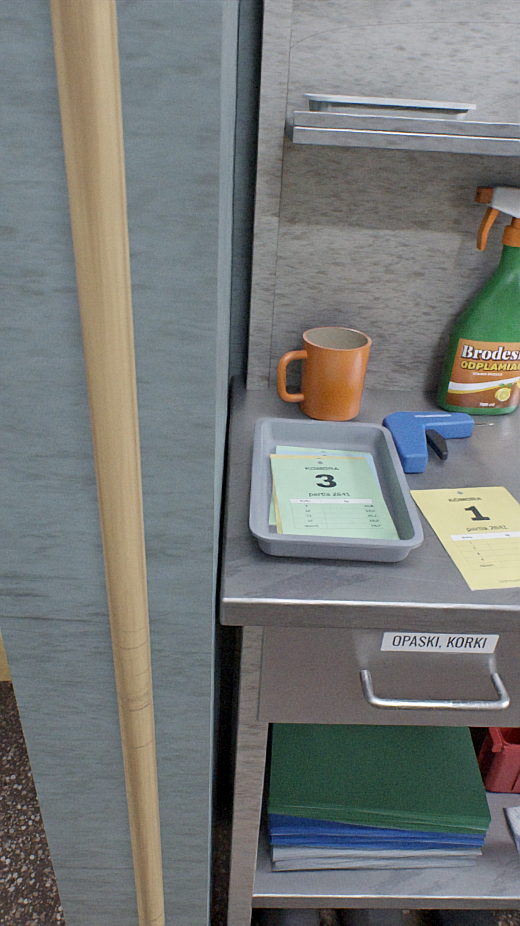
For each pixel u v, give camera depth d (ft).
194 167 0.977
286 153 2.347
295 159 2.358
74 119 0.797
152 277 1.062
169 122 0.945
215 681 2.193
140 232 1.025
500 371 2.557
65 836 1.927
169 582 1.410
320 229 2.488
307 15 2.132
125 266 0.913
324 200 2.433
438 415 2.469
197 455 1.242
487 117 2.297
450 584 1.743
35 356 1.131
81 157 0.818
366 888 2.616
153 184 0.988
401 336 2.720
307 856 2.608
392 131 1.914
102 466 1.062
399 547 1.726
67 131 0.811
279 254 2.535
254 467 2.030
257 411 2.596
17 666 1.540
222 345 1.513
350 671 1.870
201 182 0.988
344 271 2.574
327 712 1.964
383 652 1.831
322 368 2.425
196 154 0.967
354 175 2.389
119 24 0.882
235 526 1.920
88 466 1.251
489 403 2.629
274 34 2.109
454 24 2.151
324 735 2.778
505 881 2.666
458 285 2.610
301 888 2.603
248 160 2.462
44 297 1.077
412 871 2.682
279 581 1.718
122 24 0.882
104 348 0.950
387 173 2.388
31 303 1.082
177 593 1.427
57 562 1.375
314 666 1.857
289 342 2.726
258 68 2.305
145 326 1.106
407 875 2.667
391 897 2.595
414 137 1.921
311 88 2.241
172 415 1.196
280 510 1.961
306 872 2.657
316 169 2.377
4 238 1.026
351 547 1.758
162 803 1.845
